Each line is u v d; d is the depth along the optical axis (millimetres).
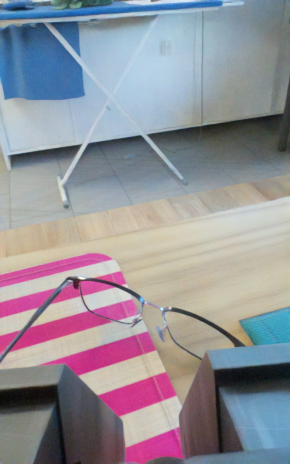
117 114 2338
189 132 2730
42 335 288
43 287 333
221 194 1954
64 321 299
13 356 273
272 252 367
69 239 1668
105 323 295
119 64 2184
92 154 2457
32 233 1718
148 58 2217
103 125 2347
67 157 2432
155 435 222
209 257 364
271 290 324
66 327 293
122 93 2278
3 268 362
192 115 2498
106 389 248
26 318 303
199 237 393
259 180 2069
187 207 1858
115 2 1768
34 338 286
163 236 396
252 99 2579
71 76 1880
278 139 2554
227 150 2430
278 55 2454
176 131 2758
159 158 2364
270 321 290
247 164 2243
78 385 55
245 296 319
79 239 1665
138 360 266
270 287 327
